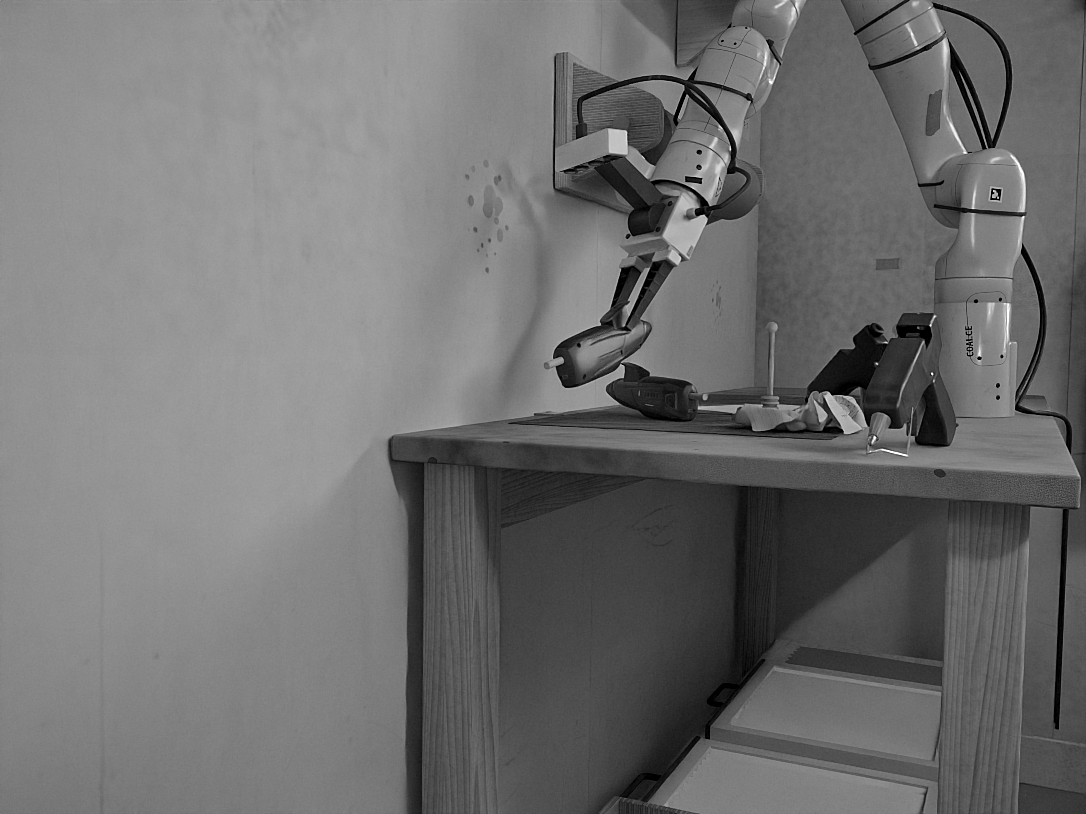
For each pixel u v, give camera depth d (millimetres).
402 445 924
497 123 1101
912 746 1520
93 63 626
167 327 688
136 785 679
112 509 652
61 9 604
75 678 631
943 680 768
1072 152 1923
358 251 881
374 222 901
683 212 1033
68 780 629
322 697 859
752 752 1465
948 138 1303
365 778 921
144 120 663
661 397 1132
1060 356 1948
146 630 681
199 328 715
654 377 1153
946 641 766
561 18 1238
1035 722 1998
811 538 2163
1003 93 1967
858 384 1195
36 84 591
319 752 858
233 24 734
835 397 1046
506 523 1023
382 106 905
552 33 1217
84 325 627
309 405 828
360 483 897
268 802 801
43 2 593
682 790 1347
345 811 895
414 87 951
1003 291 1257
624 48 1431
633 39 1462
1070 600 1961
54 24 600
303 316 817
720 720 1587
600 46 1352
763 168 2167
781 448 852
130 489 665
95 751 647
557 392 1269
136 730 677
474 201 1061
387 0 906
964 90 1288
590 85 1217
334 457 861
